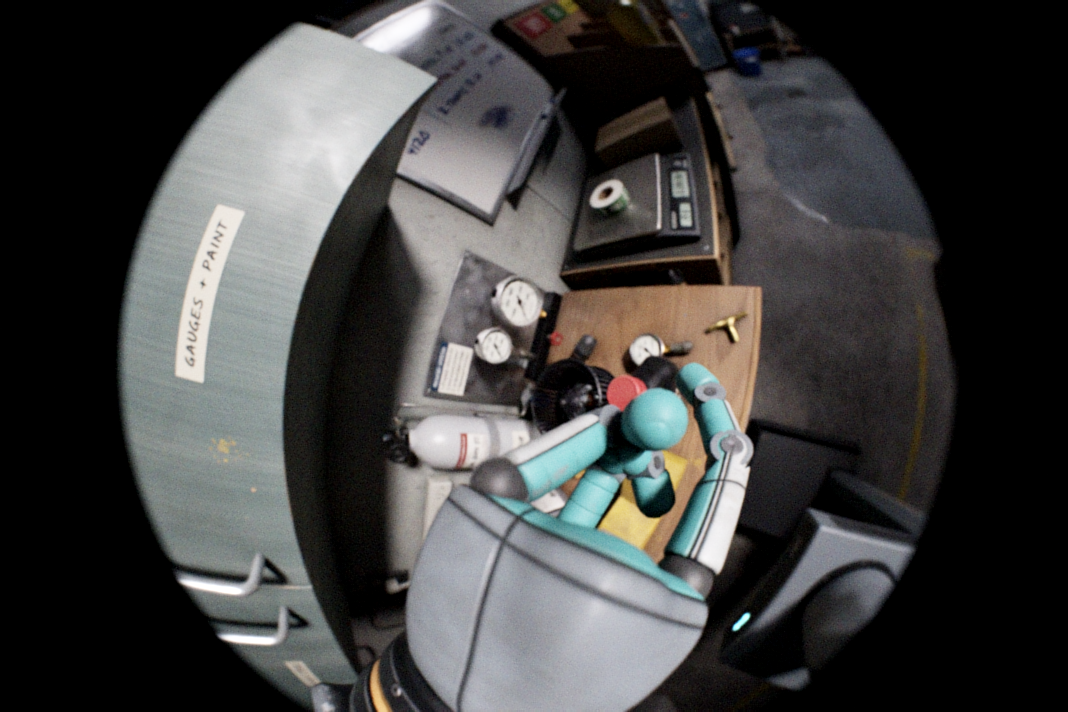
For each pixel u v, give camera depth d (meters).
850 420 0.435
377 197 0.203
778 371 0.750
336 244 0.135
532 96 0.423
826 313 0.574
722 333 0.329
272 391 0.085
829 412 0.525
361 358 0.339
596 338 0.534
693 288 0.379
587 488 0.096
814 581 0.087
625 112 0.718
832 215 0.482
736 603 0.527
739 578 0.586
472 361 0.489
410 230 0.354
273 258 0.074
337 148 0.078
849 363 0.472
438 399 0.453
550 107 0.429
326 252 0.118
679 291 0.400
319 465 0.235
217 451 0.053
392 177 0.222
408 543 0.419
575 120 0.567
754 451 0.620
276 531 0.076
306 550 0.110
